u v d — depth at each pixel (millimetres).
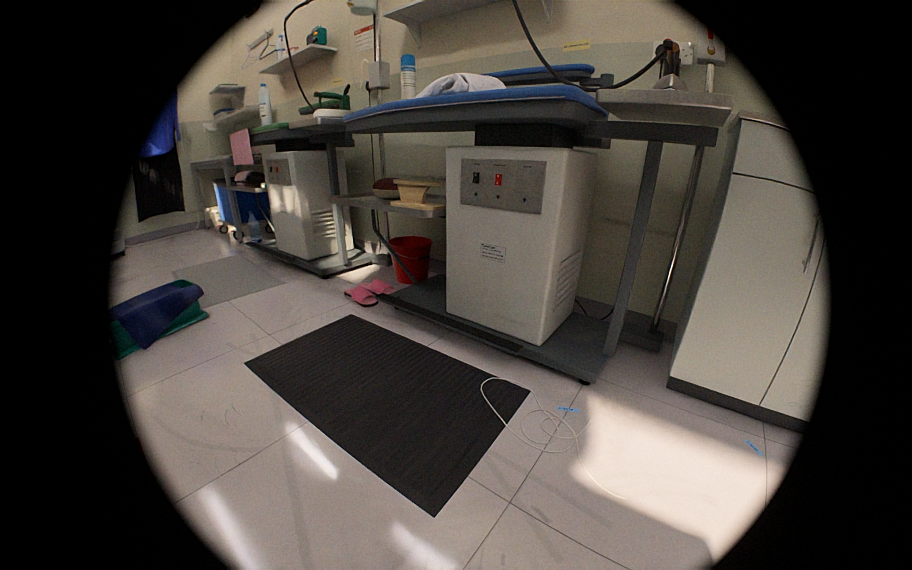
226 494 657
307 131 1747
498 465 793
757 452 788
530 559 582
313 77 2177
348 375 1094
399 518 655
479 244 1170
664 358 1245
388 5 1604
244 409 919
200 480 675
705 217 1130
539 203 977
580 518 661
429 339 1336
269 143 2175
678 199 1167
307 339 1294
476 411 957
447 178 1156
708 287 849
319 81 2152
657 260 1289
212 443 787
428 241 1952
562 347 1173
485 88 1070
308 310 1546
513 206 1032
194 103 2793
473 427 901
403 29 1608
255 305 1577
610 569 555
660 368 1182
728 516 624
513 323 1198
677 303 1293
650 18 985
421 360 1189
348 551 581
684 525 625
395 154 1952
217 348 1207
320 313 1522
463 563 574
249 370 1095
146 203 2577
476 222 1146
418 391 1028
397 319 1490
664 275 1290
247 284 1809
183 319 1343
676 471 762
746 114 651
